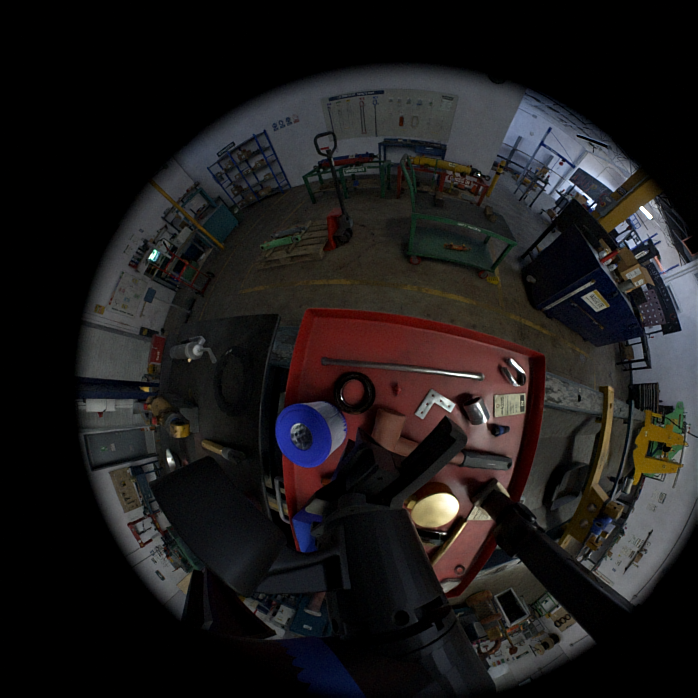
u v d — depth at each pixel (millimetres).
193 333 243
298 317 1256
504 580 1147
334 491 92
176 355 187
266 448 843
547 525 364
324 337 278
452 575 253
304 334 257
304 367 272
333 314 265
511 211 1625
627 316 544
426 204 742
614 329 837
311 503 78
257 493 236
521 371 280
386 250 1349
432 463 65
